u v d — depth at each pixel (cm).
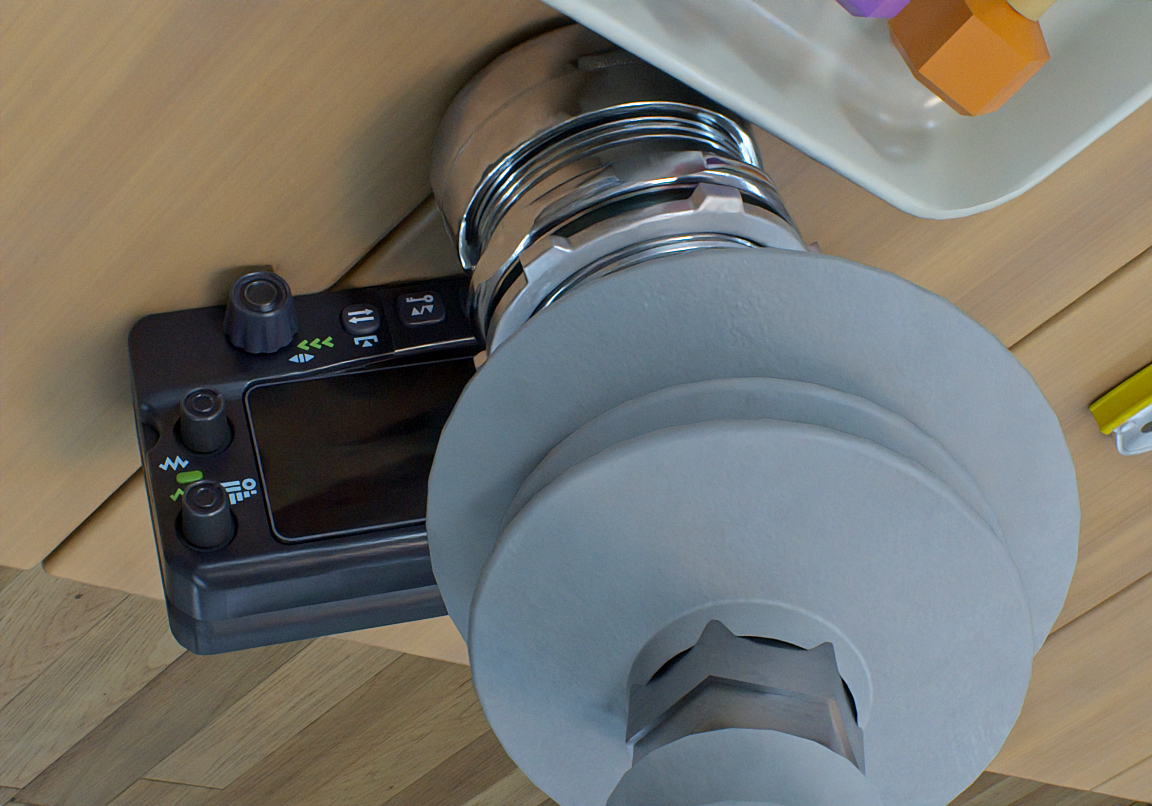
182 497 32.1
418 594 34.8
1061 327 45.0
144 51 29.8
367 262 36.1
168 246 33.8
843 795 9.8
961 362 11.5
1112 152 39.5
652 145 30.5
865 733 11.3
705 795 9.7
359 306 35.9
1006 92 32.4
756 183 30.4
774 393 11.0
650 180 29.6
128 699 202.2
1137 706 69.9
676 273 11.4
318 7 30.1
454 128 32.0
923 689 11.2
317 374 35.2
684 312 11.5
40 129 30.5
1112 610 61.1
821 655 10.7
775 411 11.0
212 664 200.5
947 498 10.6
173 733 211.5
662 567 10.8
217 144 32.0
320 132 32.5
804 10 32.5
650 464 10.7
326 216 34.4
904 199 33.8
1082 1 34.1
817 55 33.5
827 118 32.9
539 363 11.8
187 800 227.2
